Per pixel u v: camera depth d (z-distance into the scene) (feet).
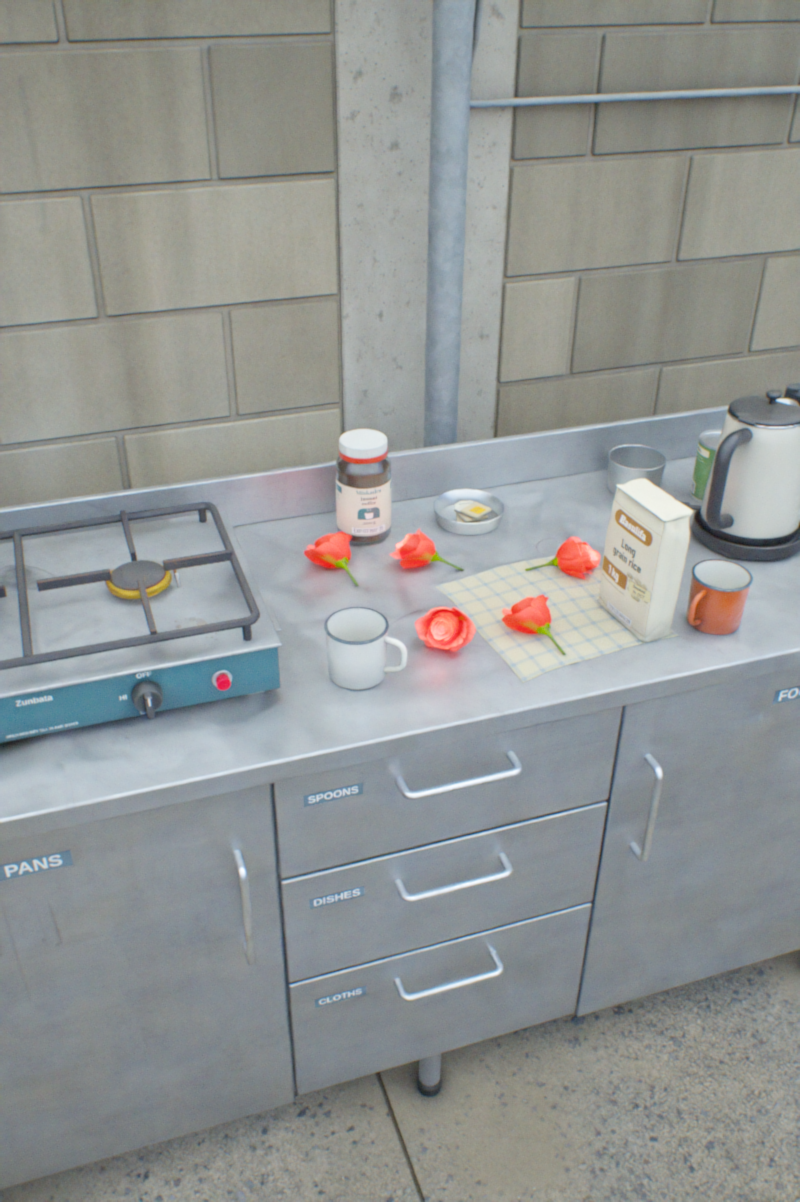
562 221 6.355
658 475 6.205
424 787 4.845
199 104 5.399
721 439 5.663
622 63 5.969
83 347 5.851
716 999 6.944
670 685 4.915
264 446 6.497
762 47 6.179
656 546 4.815
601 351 6.908
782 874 6.155
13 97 5.122
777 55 6.233
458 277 5.878
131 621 4.692
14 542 5.046
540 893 5.524
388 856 5.015
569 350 6.850
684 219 6.603
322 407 6.509
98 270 5.681
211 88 5.385
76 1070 5.098
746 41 6.129
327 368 6.371
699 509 5.923
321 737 4.525
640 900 5.839
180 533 5.319
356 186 5.859
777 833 5.923
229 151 5.557
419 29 5.540
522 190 6.177
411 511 6.134
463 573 5.596
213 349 6.090
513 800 5.082
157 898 4.677
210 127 5.489
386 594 5.426
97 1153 5.485
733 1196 5.899
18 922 4.494
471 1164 6.037
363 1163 6.036
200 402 6.230
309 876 4.913
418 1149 6.106
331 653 4.732
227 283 5.913
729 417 5.578
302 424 6.501
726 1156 6.086
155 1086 5.349
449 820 5.013
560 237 6.405
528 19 5.693
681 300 6.899
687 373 7.208
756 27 6.129
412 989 5.604
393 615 5.274
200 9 5.183
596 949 5.950
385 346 6.407
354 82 5.575
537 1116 6.276
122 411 6.109
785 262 6.997
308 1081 5.738
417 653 5.019
